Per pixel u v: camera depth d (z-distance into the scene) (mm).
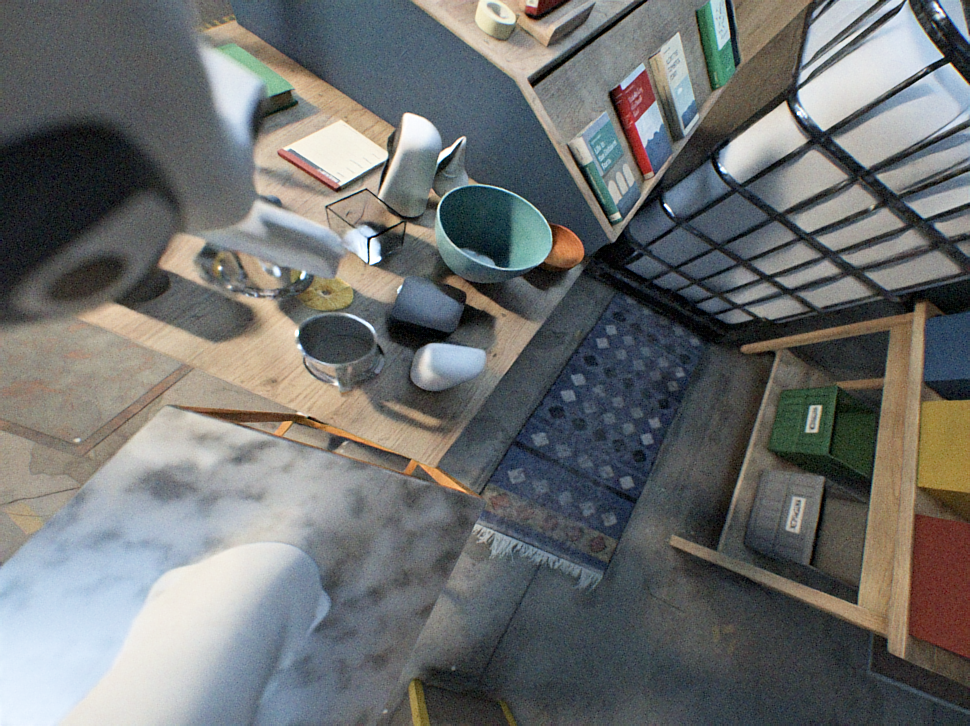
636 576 1459
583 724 1240
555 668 1250
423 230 547
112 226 104
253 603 280
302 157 492
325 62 511
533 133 482
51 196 88
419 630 409
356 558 402
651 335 1821
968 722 2054
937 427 1086
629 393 1673
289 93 500
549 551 1338
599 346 1672
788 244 1219
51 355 947
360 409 451
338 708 365
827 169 965
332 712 362
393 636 398
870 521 1089
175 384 1034
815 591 1062
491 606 1218
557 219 611
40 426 907
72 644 308
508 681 1182
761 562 1476
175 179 137
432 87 480
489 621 1204
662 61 683
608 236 598
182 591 297
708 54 868
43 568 312
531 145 500
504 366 544
